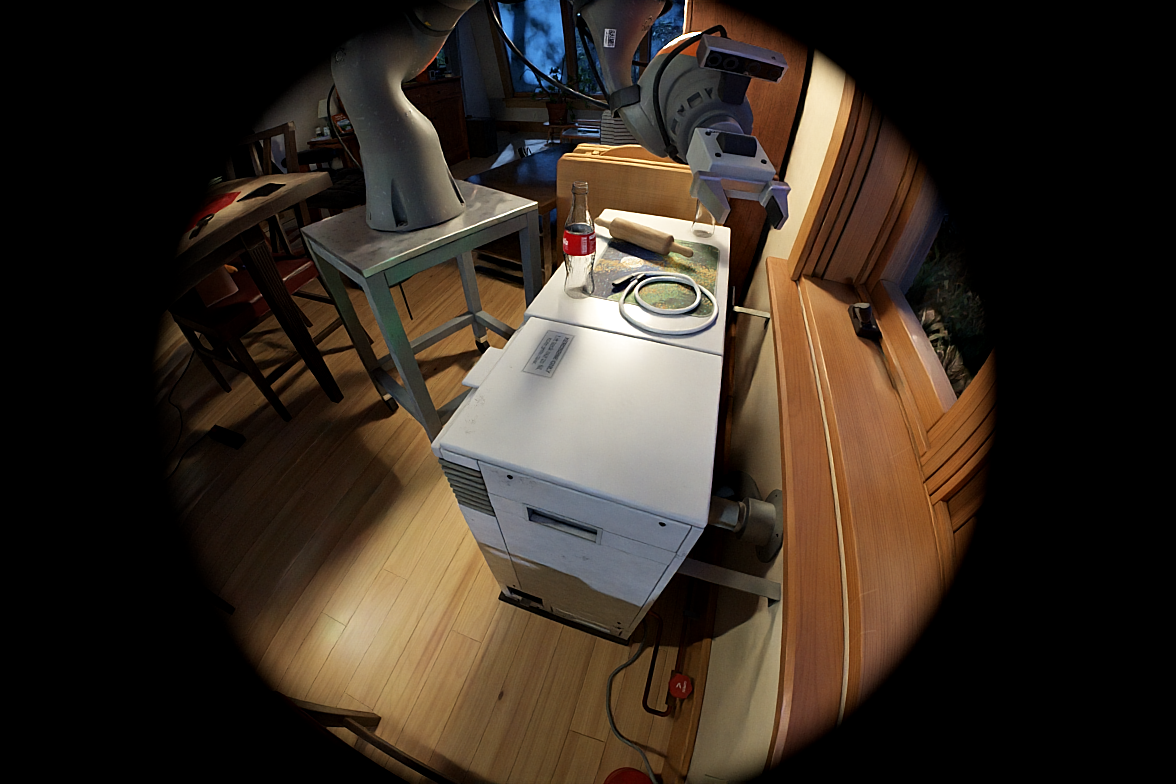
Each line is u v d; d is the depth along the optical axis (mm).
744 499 609
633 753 664
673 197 971
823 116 728
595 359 506
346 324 1015
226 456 1153
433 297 1837
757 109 974
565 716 716
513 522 501
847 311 645
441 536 996
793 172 966
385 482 1108
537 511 478
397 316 764
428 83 2900
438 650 800
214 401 1334
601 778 630
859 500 381
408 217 767
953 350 1668
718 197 321
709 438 413
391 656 784
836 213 636
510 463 389
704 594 808
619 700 737
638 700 736
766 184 342
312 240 796
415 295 1852
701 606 801
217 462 1133
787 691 280
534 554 569
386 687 737
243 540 952
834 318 627
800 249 725
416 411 984
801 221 810
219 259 795
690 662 740
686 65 381
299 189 862
